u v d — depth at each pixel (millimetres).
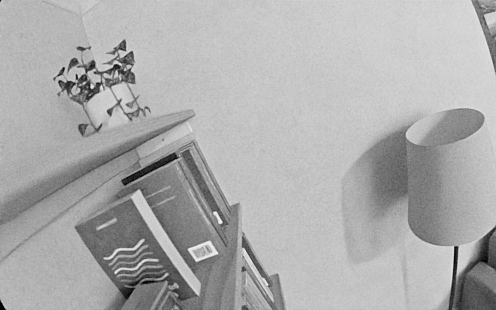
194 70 727
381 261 889
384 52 729
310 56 729
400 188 826
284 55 727
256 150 780
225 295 400
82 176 451
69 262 331
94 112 442
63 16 548
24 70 358
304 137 777
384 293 932
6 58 301
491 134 802
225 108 753
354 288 911
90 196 476
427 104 767
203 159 721
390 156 800
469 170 447
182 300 422
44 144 383
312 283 892
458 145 454
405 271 913
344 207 830
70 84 415
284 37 715
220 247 526
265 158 786
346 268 885
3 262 194
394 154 799
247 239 790
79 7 637
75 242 370
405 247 883
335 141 783
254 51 722
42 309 219
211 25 701
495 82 753
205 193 658
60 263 309
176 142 767
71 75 545
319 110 762
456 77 748
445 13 694
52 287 264
